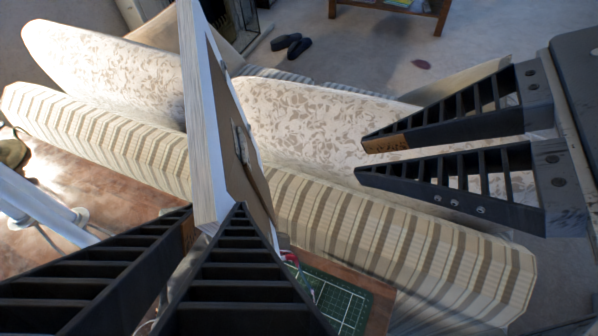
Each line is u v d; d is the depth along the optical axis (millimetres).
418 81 2051
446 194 145
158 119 852
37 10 1349
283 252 516
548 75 159
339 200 625
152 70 768
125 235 107
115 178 697
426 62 2168
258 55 2362
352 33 2460
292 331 71
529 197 529
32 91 928
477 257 538
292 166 733
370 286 518
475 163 153
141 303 90
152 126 809
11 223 498
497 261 529
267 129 675
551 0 2566
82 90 915
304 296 74
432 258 558
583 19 2365
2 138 804
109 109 903
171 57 764
